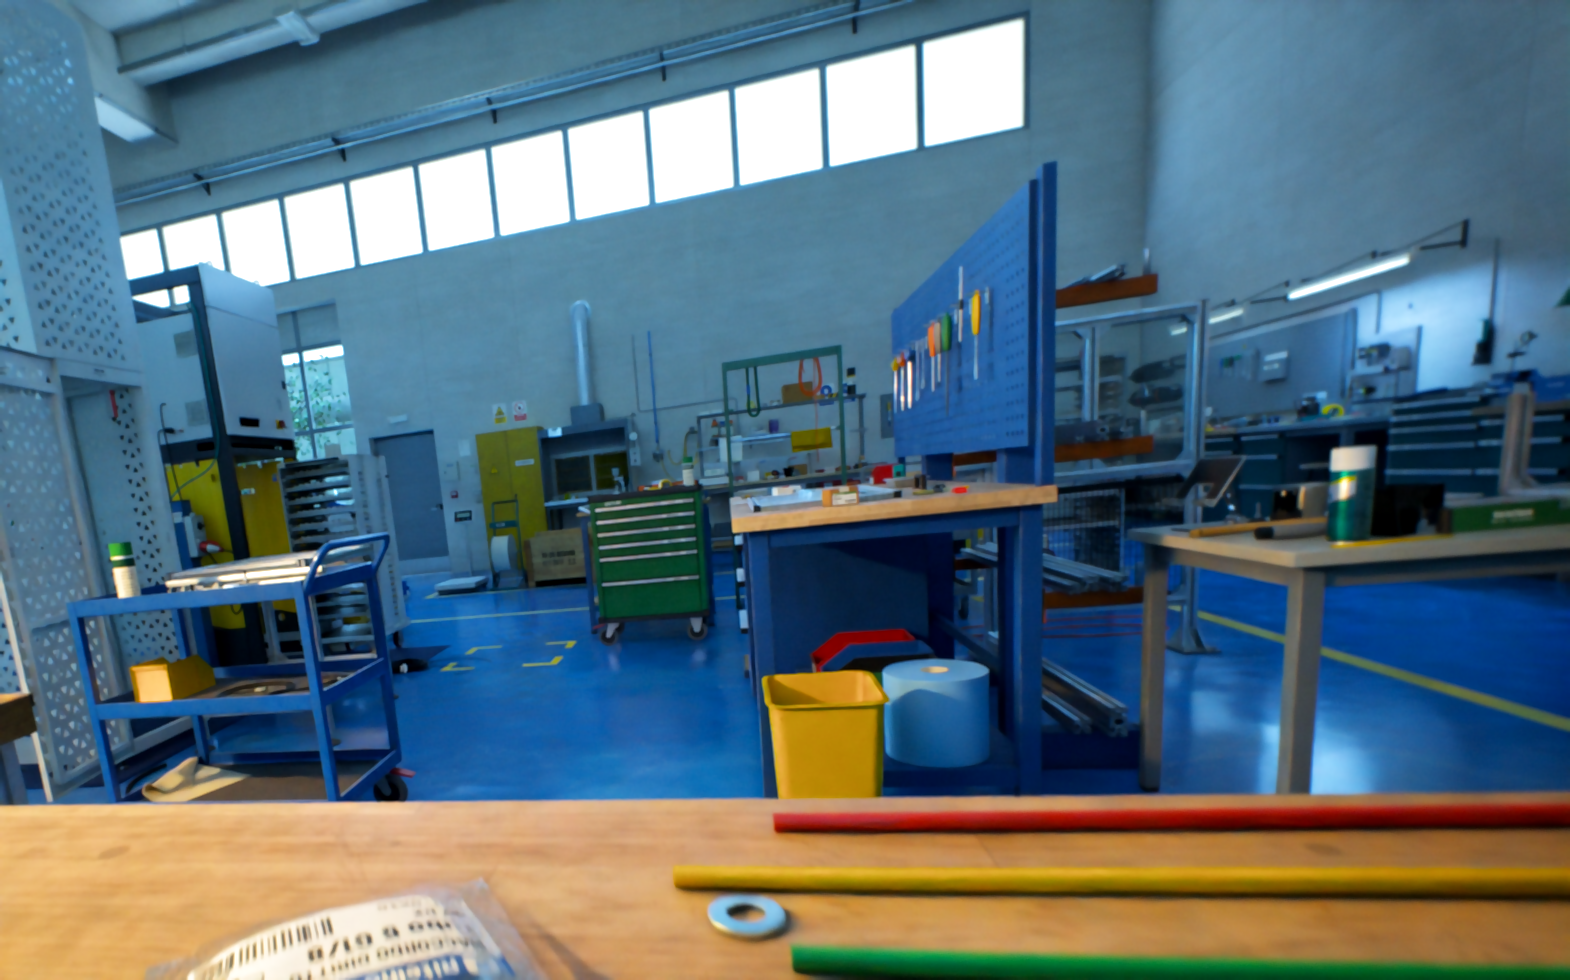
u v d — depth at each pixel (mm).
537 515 11371
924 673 2231
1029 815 249
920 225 9914
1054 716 2626
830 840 259
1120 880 209
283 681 2715
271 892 268
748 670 4064
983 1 9315
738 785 2695
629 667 4613
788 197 10210
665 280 10768
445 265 11455
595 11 10332
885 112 9867
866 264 10143
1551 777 2124
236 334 5228
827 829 264
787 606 3367
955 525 2040
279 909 255
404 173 11455
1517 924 182
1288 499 1913
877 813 261
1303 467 5869
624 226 10760
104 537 4340
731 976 195
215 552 5185
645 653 4941
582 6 10358
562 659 5047
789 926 214
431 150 11186
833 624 3336
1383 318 6082
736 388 10817
